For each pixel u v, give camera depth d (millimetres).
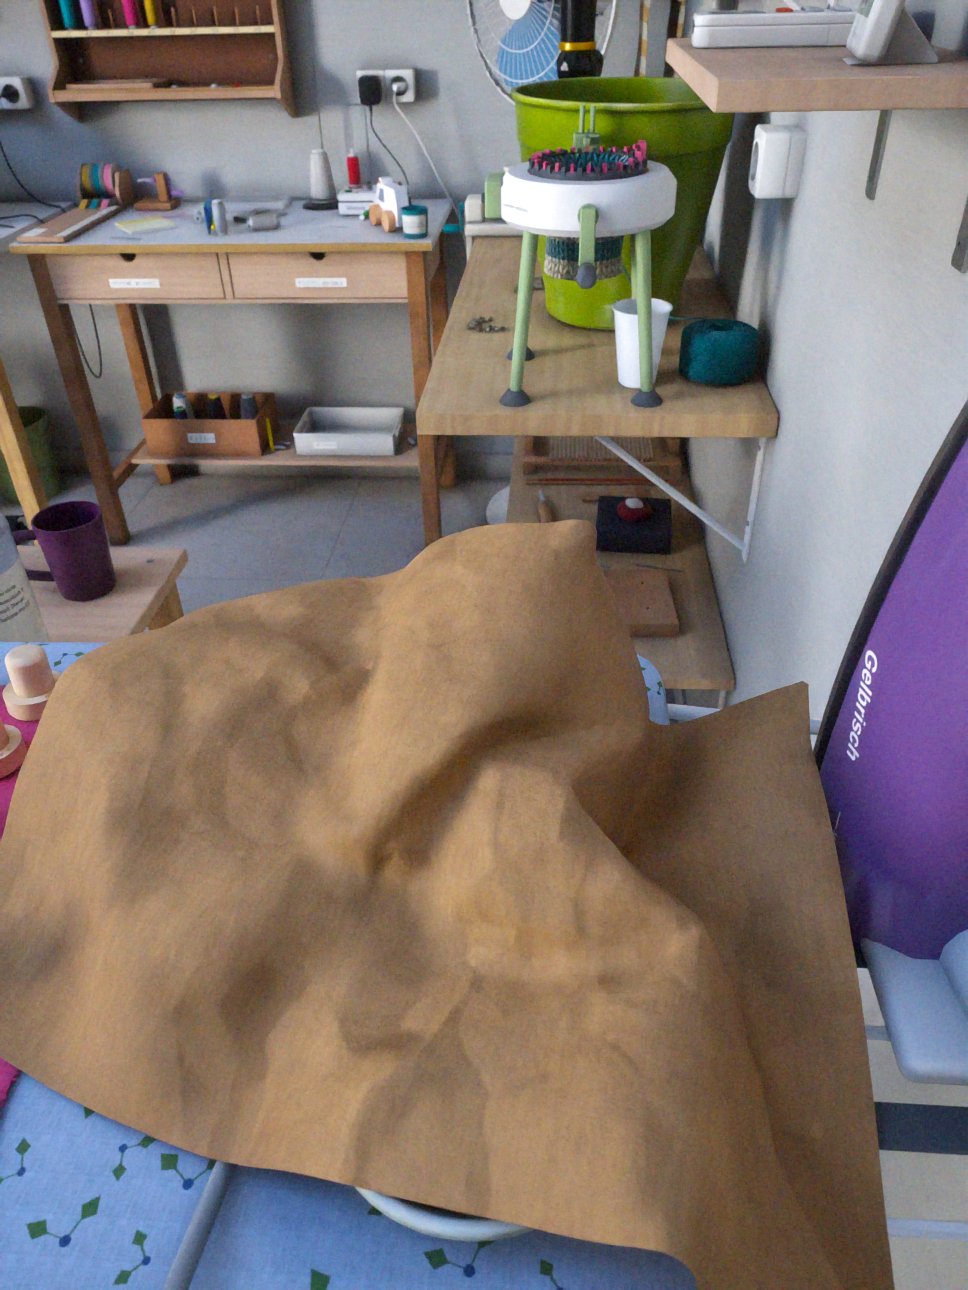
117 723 377
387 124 2225
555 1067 271
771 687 1086
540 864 316
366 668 387
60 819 371
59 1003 338
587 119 1132
